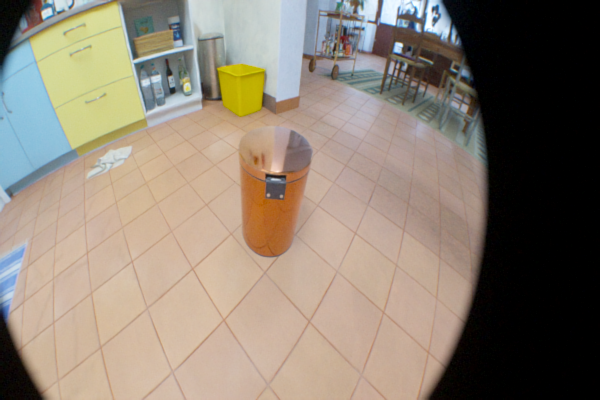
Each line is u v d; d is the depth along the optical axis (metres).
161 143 1.295
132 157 1.197
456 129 1.344
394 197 0.777
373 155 1.033
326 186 0.869
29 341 0.401
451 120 1.515
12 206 0.938
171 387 0.391
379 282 0.525
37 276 0.584
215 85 1.762
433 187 0.794
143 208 0.849
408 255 0.566
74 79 0.995
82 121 1.151
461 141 1.162
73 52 0.892
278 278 0.585
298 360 0.420
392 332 0.414
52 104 0.968
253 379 0.402
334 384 0.366
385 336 0.412
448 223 0.620
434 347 0.342
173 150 1.207
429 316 0.405
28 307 0.484
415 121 1.419
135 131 1.481
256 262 0.633
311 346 0.439
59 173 1.170
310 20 3.224
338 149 1.093
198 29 1.688
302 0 1.105
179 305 0.543
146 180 1.001
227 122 1.449
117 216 0.822
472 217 0.606
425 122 1.409
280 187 0.420
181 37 1.514
